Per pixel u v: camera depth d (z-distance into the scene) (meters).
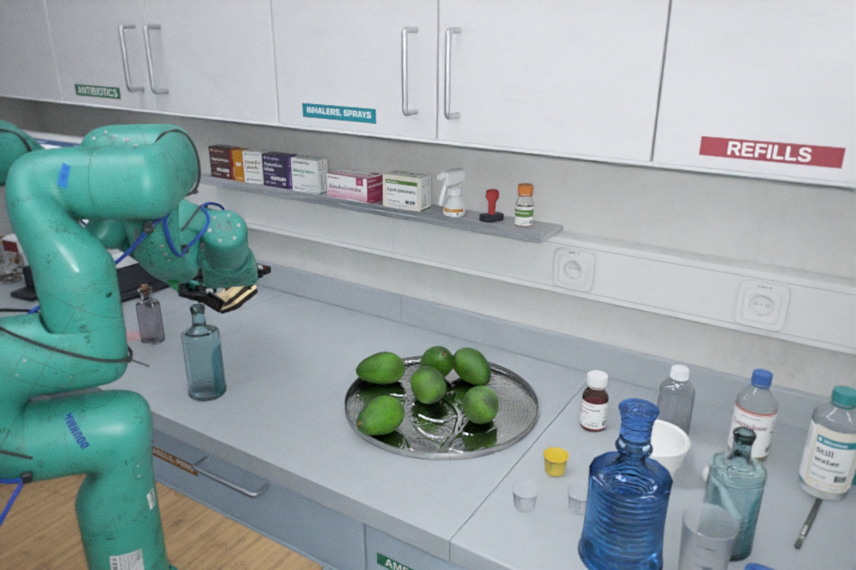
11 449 0.777
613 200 1.377
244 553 1.028
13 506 1.125
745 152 0.912
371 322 1.747
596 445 1.245
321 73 1.243
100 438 0.807
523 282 1.484
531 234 1.368
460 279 1.632
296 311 1.811
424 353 1.444
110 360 0.793
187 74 1.427
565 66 1.005
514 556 0.986
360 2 1.156
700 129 0.933
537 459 1.204
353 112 1.231
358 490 1.123
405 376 1.479
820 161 0.869
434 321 1.684
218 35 1.349
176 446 1.395
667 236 1.342
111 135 0.878
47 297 0.757
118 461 0.820
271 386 1.440
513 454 1.218
